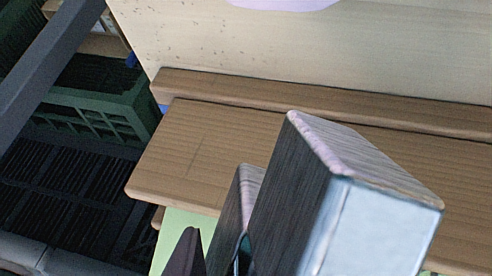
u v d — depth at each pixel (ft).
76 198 2.823
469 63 0.703
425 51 0.714
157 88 0.941
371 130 0.790
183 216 0.900
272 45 0.817
